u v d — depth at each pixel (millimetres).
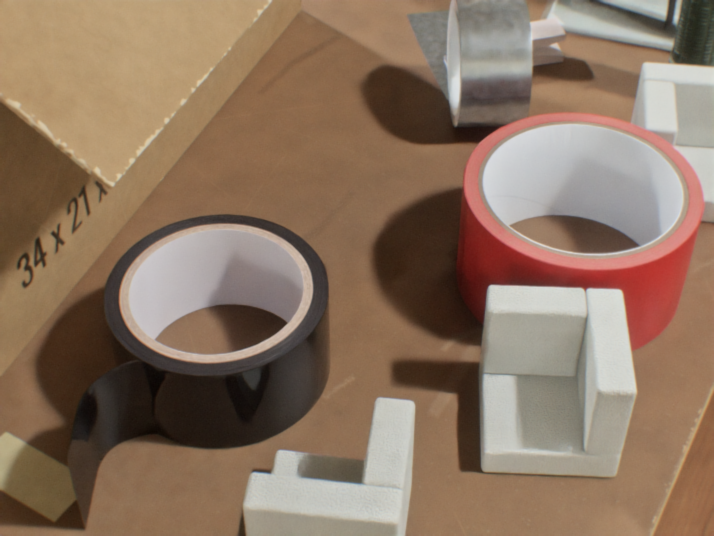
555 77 729
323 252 623
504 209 625
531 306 516
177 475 526
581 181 624
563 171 621
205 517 510
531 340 527
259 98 715
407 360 571
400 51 748
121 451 535
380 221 639
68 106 433
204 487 521
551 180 625
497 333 524
